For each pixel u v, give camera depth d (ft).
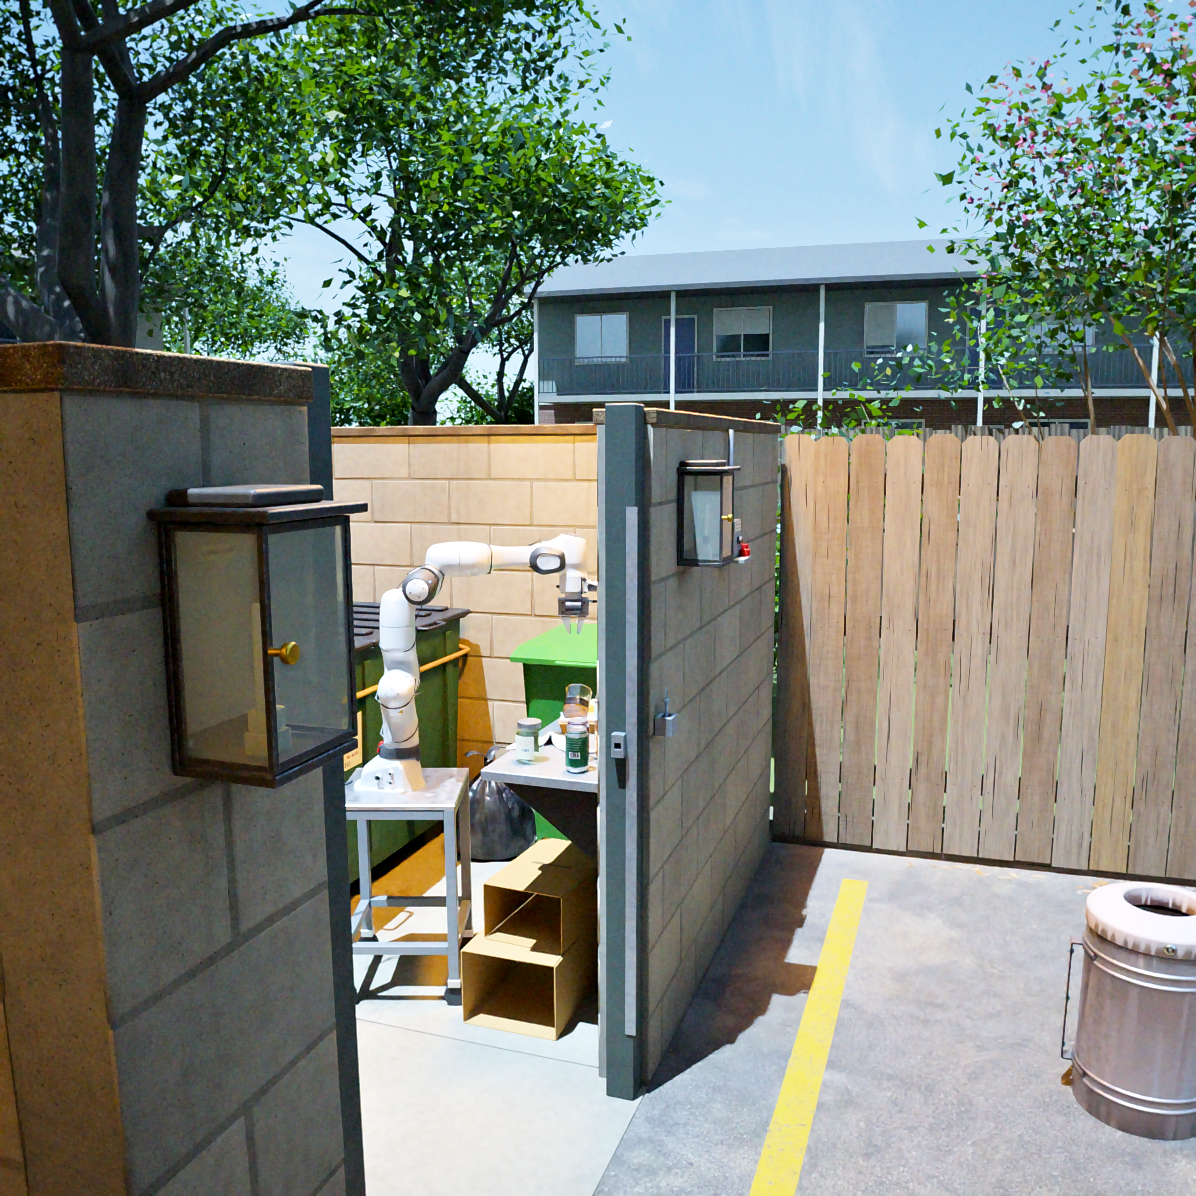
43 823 3.197
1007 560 13.713
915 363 25.469
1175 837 13.493
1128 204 20.739
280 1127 4.081
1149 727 13.417
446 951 10.708
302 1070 4.217
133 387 3.153
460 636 15.755
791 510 14.552
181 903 3.504
